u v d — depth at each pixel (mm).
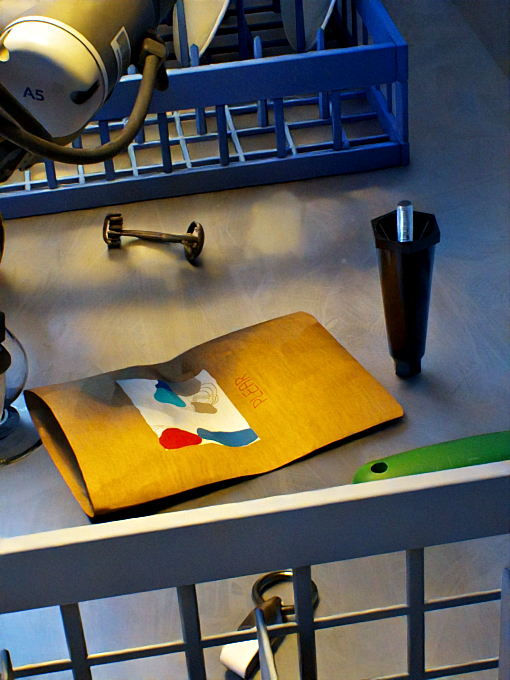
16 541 533
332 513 543
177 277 1053
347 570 799
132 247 1091
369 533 551
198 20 1333
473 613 767
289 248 1075
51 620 783
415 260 881
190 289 1039
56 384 926
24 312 1029
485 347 959
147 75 806
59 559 534
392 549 557
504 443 840
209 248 1083
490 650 745
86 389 910
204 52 1354
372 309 1004
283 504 540
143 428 879
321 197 1133
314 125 1224
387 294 903
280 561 551
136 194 1141
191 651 575
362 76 1118
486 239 1068
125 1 818
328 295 1021
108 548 535
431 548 809
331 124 1228
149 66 815
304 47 1296
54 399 893
